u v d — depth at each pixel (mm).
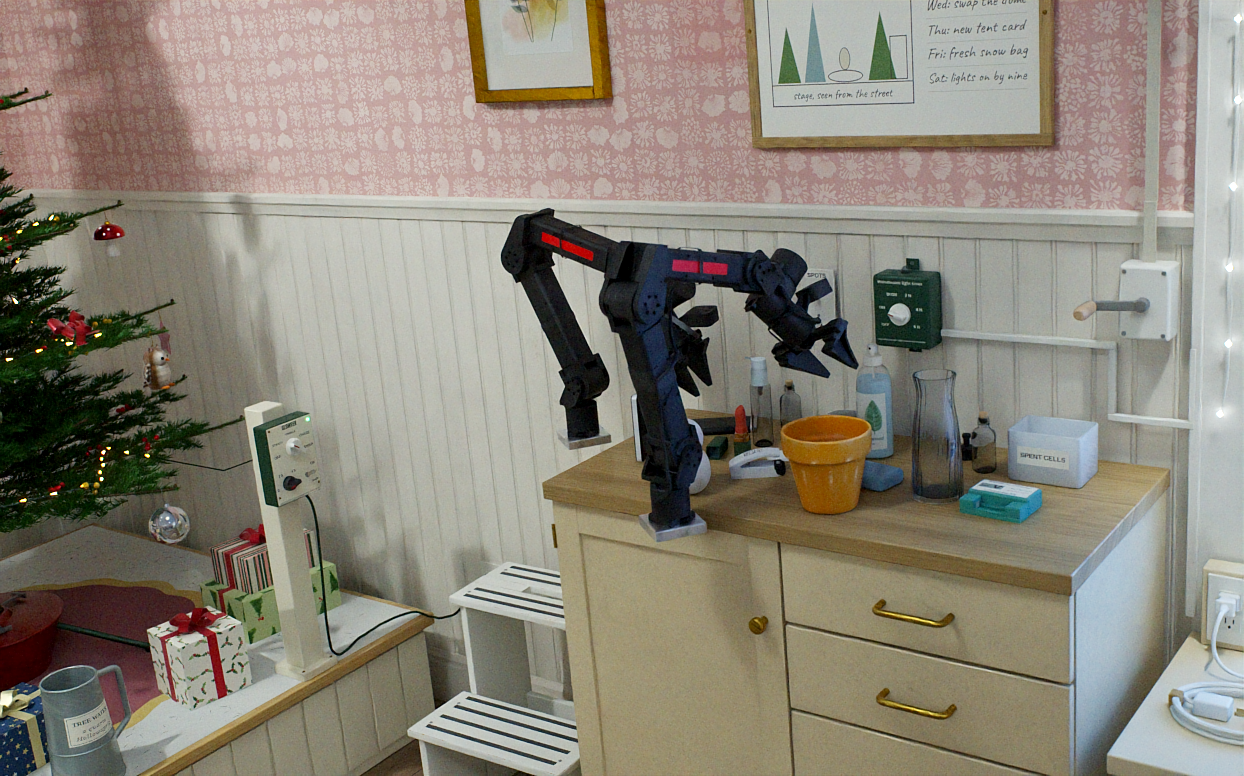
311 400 3558
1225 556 2247
